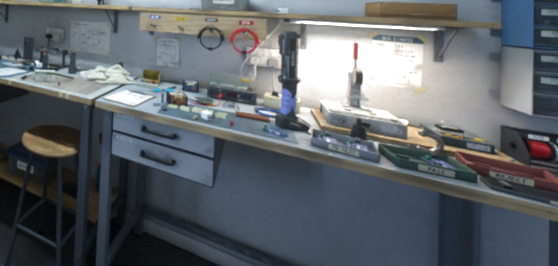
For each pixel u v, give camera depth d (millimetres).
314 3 1400
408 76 1227
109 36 1941
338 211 1317
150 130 1195
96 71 1710
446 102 1170
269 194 1451
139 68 1825
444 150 927
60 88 1447
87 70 1881
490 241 1051
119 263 1511
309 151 907
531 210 692
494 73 1112
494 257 1031
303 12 1420
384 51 1267
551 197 703
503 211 1002
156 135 1144
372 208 1262
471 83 1140
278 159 1440
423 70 1207
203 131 1064
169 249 1620
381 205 1248
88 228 1742
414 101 1215
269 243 1440
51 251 1562
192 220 1624
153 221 1732
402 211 1216
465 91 1146
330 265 1321
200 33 1427
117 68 1797
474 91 1135
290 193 1409
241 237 1501
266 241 1447
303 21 1277
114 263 1509
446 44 1133
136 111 1196
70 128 1621
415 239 1193
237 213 1516
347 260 1293
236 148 1534
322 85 1369
